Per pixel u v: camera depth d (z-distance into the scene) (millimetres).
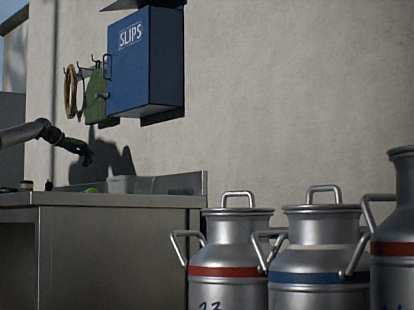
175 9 2615
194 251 2370
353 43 1863
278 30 2144
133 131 2898
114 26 2793
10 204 2304
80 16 3456
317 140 1959
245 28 2291
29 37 4070
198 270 1643
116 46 2764
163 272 2327
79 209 2232
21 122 5747
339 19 1916
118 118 3022
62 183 3492
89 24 3356
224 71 2376
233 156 2296
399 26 1725
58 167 3551
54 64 3702
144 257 2305
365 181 1788
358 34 1849
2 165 5634
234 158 2290
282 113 2100
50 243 2162
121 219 2288
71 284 2188
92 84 3106
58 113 3603
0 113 5682
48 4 3848
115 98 2738
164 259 2334
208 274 1620
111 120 3078
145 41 2565
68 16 3588
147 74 2534
